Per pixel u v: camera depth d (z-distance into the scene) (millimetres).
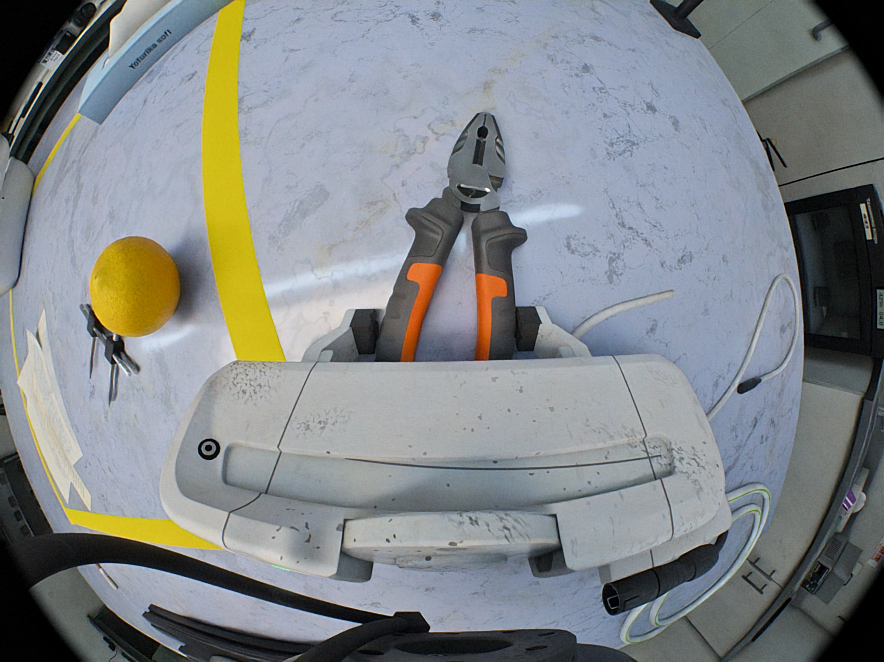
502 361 104
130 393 147
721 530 56
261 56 133
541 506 64
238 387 91
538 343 139
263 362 103
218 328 151
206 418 78
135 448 150
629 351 171
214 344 152
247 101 138
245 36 127
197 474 61
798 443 361
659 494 61
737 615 373
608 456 75
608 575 57
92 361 134
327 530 57
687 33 149
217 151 140
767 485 211
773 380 191
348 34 138
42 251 111
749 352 179
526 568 181
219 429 77
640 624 214
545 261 162
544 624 193
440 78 148
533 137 155
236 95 136
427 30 142
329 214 152
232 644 154
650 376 95
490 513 53
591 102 155
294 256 152
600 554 52
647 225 165
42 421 123
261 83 137
